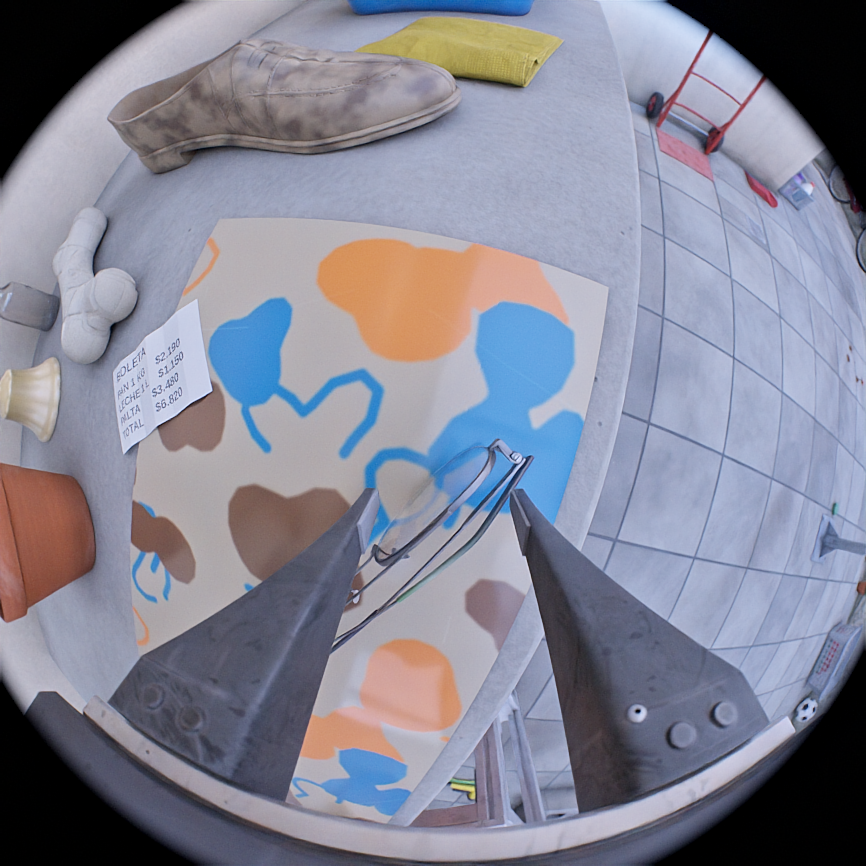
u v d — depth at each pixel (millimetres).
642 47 506
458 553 92
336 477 124
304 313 129
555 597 56
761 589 770
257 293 132
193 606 129
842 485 708
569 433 117
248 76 86
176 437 133
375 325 126
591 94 125
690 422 853
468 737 116
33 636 142
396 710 118
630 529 859
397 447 123
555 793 766
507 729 853
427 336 124
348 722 119
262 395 129
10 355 134
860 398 691
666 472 856
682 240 873
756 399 821
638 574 848
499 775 281
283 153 140
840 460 721
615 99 124
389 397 124
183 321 134
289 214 136
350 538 78
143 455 135
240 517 128
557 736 830
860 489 666
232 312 133
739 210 838
